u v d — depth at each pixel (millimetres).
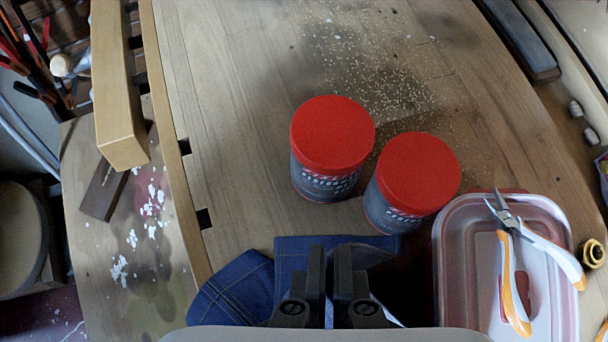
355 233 438
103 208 801
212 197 445
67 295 1113
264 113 492
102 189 818
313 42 543
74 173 856
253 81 511
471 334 105
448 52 554
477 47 564
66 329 1066
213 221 434
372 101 509
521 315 305
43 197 1151
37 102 968
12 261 989
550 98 595
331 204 450
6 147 1040
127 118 479
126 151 493
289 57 530
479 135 500
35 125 1031
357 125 381
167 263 791
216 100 496
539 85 604
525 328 301
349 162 364
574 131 572
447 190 359
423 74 533
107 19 547
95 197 809
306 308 143
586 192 477
